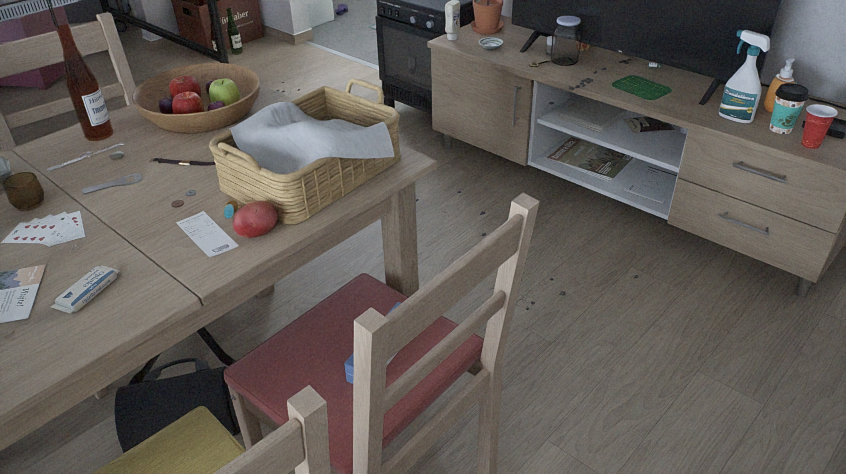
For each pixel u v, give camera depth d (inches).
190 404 67.63
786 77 82.74
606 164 104.93
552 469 68.07
